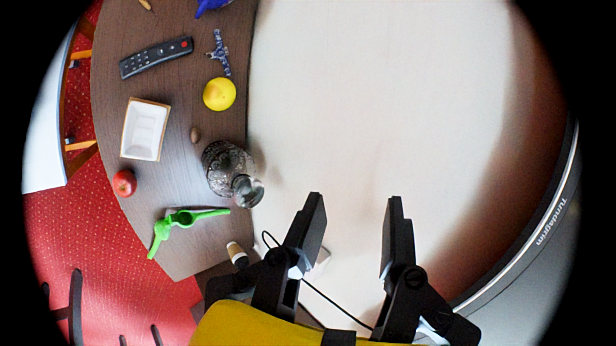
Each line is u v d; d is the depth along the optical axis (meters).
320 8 0.151
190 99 0.273
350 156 0.216
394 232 0.063
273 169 0.379
